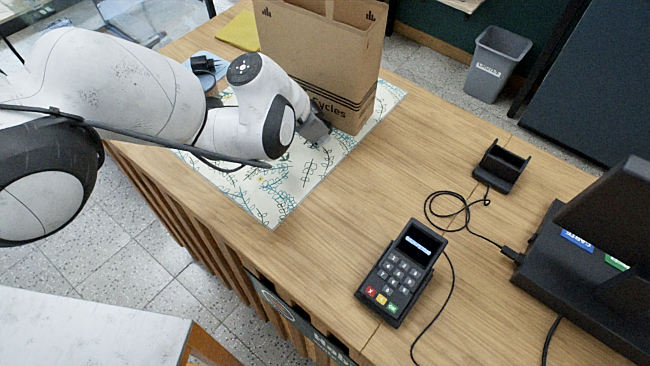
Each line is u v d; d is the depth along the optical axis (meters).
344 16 0.830
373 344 0.684
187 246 1.496
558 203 0.825
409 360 0.671
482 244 0.796
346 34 0.732
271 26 0.822
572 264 0.721
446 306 0.724
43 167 0.294
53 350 0.650
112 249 1.754
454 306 0.724
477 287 0.745
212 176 0.881
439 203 0.850
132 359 0.644
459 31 2.386
